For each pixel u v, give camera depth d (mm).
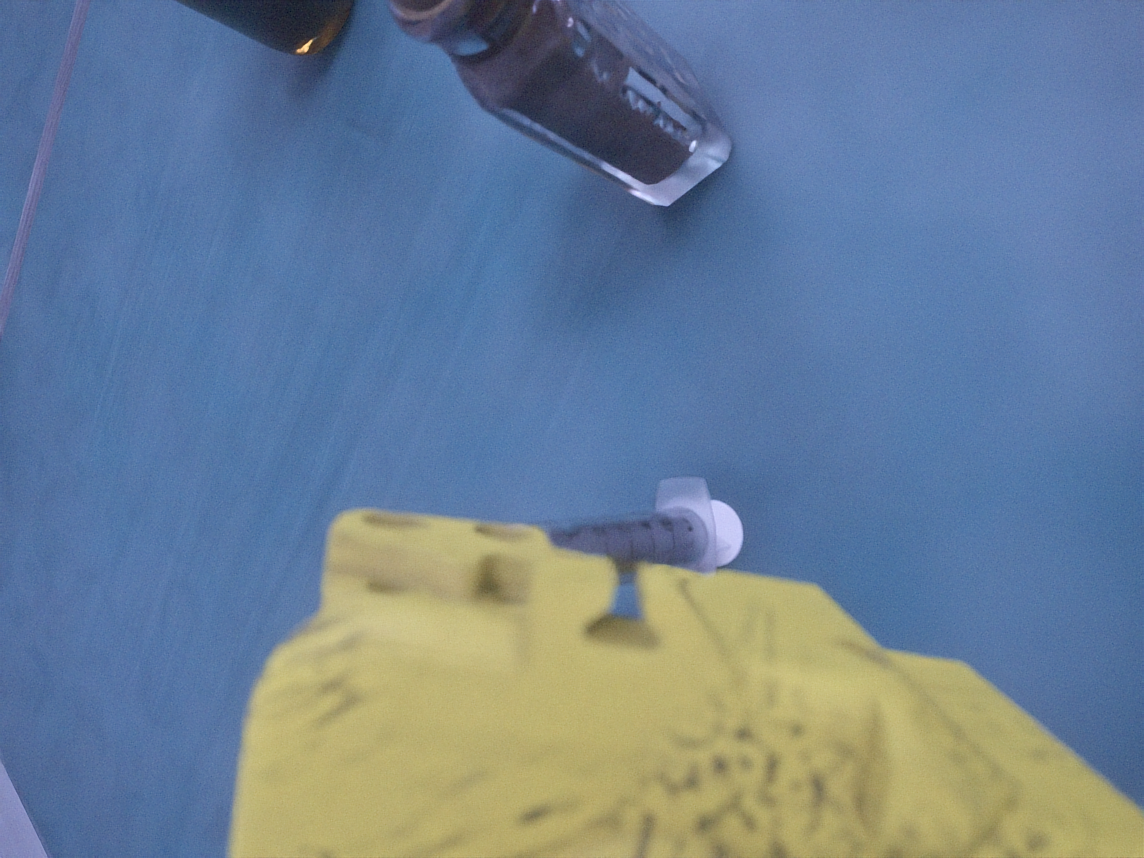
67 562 377
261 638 290
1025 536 154
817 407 177
